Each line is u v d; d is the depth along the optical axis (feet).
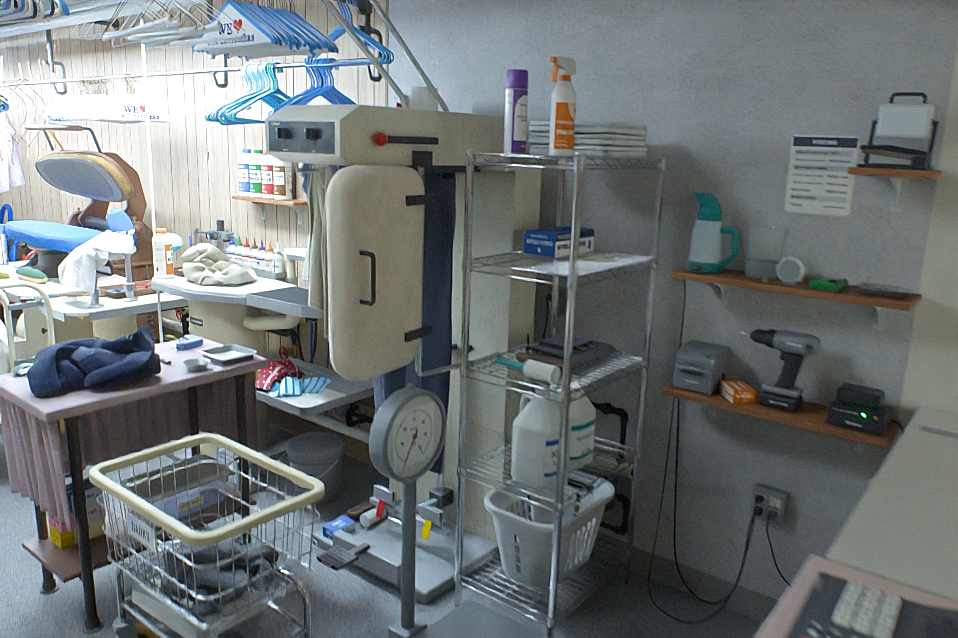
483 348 9.051
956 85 6.366
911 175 6.122
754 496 7.922
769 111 7.363
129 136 15.095
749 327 7.829
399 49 10.236
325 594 8.497
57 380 7.276
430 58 9.923
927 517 4.766
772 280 7.235
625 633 7.976
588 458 8.094
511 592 7.928
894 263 6.885
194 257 11.348
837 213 7.113
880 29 6.655
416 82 10.139
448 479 9.791
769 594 8.146
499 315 8.819
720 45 7.556
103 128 15.717
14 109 18.396
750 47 7.378
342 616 8.112
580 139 7.379
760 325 7.753
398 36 8.147
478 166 8.439
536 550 7.816
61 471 7.103
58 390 7.250
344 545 8.930
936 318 6.740
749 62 7.407
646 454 8.832
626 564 8.840
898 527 4.627
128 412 9.023
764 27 7.266
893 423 7.012
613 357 8.315
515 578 8.141
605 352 8.107
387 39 10.326
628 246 8.554
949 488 5.197
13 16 5.531
